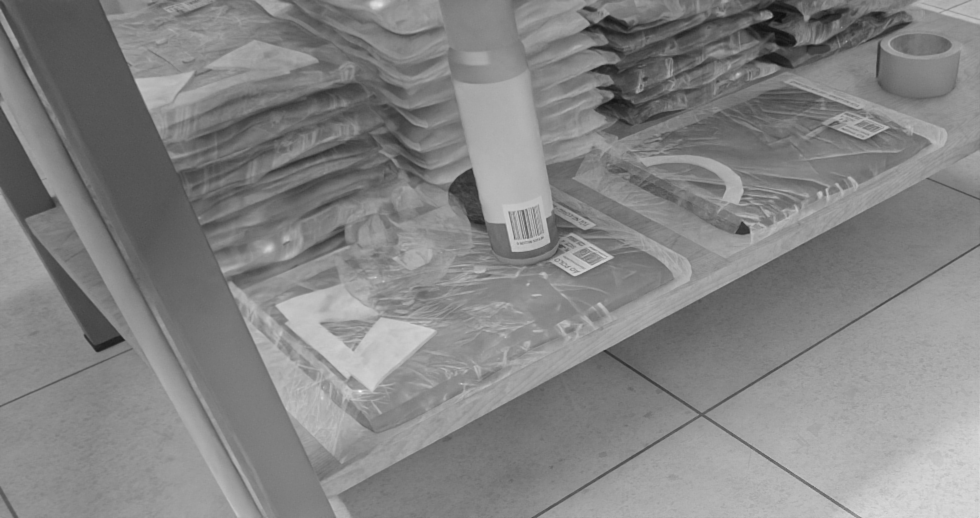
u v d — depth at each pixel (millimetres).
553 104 1057
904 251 1291
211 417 794
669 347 1151
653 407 1073
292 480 712
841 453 1013
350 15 951
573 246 905
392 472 1008
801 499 966
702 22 1160
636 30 1089
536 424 1057
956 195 1396
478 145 803
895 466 997
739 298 1220
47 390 1123
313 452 760
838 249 1298
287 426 686
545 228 869
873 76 1256
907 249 1294
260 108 851
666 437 1037
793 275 1255
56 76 487
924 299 1210
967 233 1320
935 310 1192
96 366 1154
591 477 996
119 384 1127
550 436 1042
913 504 958
